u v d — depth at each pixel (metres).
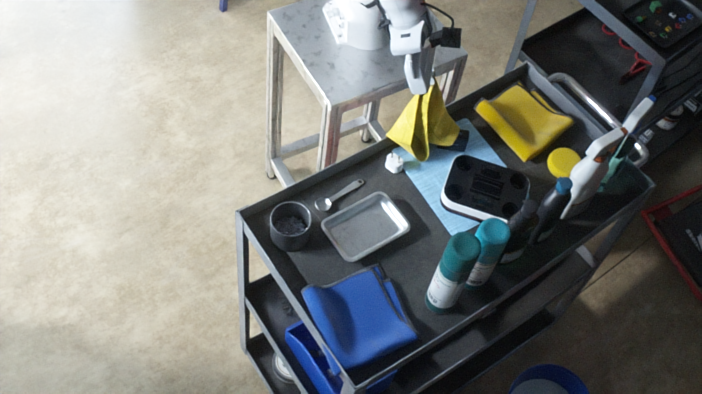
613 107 2.213
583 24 2.538
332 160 2.099
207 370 2.201
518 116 1.768
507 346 2.073
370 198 1.614
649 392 2.008
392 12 1.496
